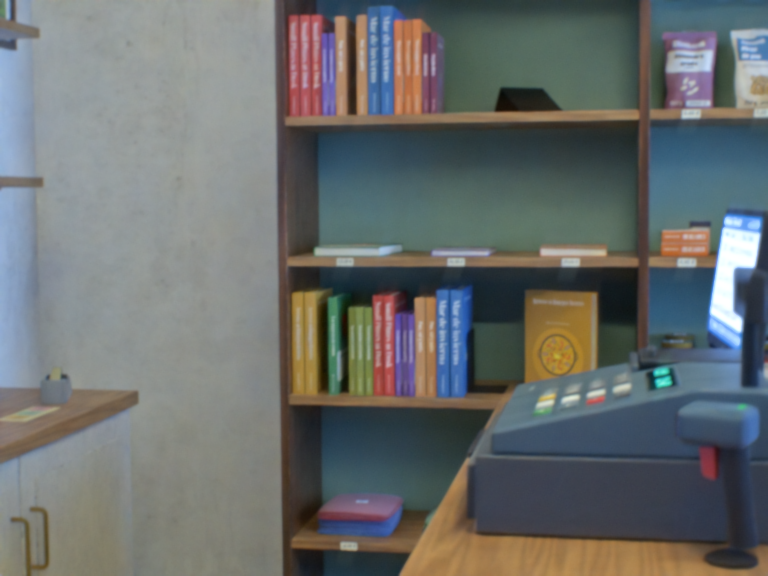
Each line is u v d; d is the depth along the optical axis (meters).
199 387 3.499
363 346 3.074
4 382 3.366
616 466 1.505
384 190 3.348
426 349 3.069
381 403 3.050
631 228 3.238
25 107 3.476
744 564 1.392
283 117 3.038
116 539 2.969
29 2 3.493
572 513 1.519
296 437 3.161
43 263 3.557
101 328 3.539
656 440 1.504
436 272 3.339
